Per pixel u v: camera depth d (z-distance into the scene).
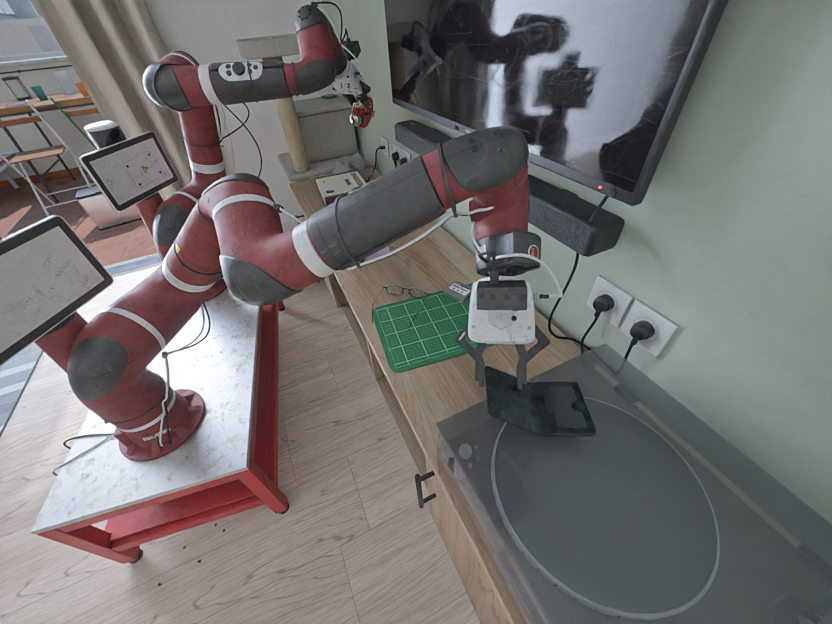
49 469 1.197
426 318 0.891
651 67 0.430
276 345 1.396
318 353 1.518
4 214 2.988
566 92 0.551
